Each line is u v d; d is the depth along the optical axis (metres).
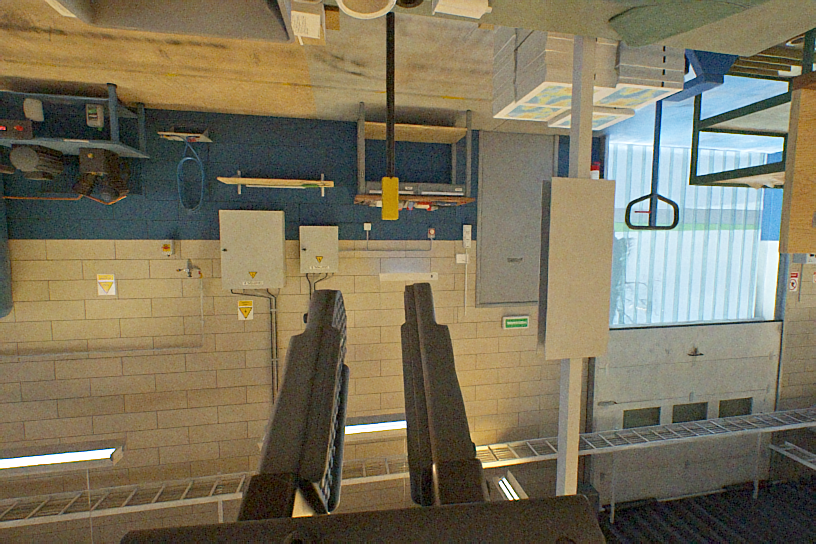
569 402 0.989
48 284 3.384
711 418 4.924
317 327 0.121
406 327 0.120
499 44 1.760
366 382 4.043
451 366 0.107
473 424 4.337
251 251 3.519
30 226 3.319
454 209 4.084
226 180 3.368
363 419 3.260
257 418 3.845
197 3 0.614
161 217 3.520
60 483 3.531
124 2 0.597
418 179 3.978
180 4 0.610
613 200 0.962
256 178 3.658
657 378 4.700
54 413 3.475
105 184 3.274
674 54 1.474
